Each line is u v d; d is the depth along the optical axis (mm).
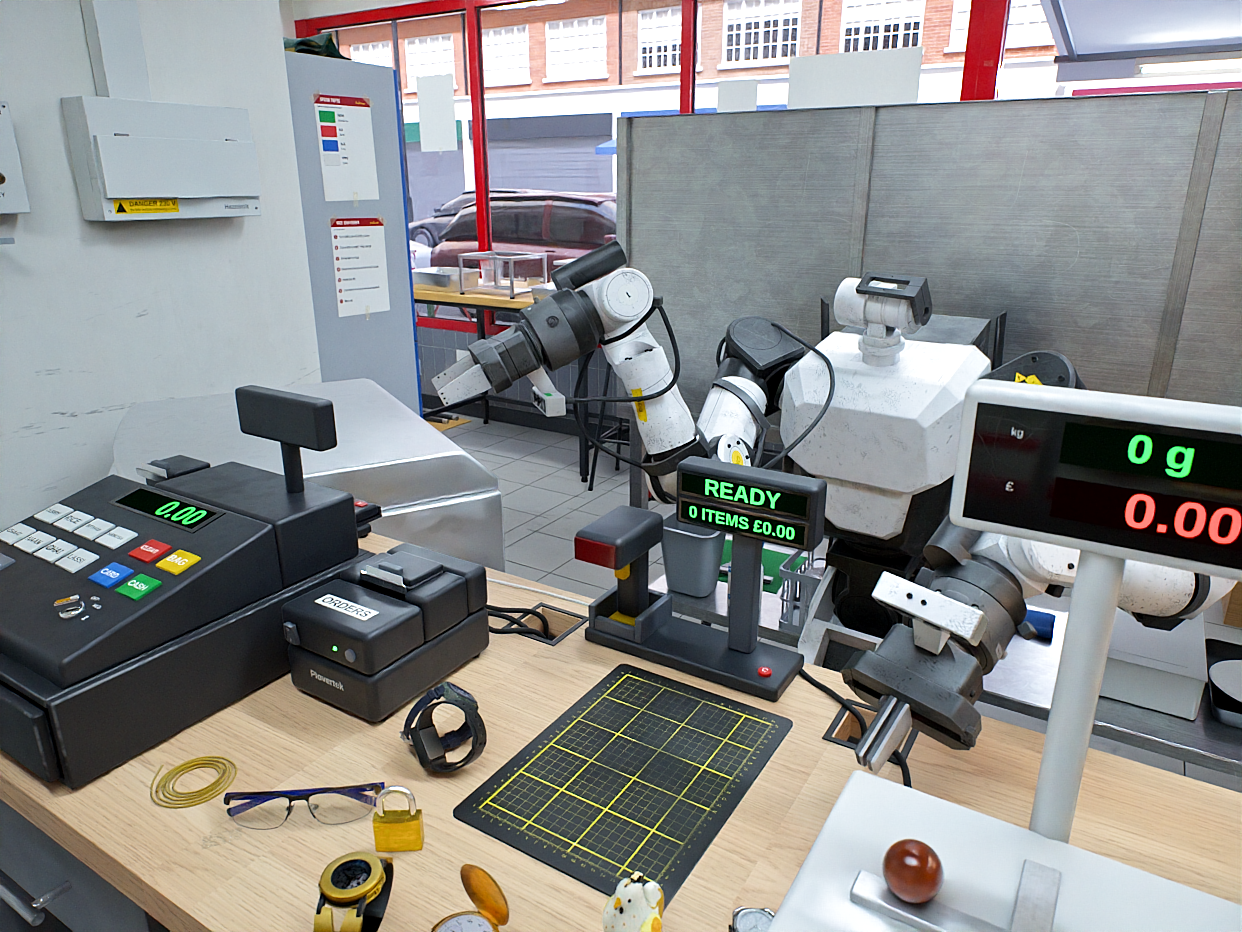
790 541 911
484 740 820
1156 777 818
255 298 2320
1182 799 789
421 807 777
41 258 1858
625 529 980
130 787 803
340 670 890
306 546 992
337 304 2607
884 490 1200
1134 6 4632
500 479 4320
